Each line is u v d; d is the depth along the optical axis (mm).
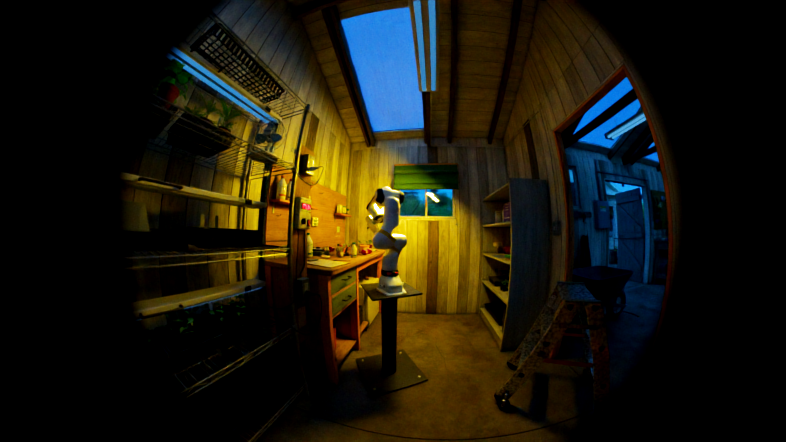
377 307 2203
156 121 255
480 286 2206
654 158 1561
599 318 507
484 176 2313
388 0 987
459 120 2163
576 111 845
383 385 978
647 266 1633
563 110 982
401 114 2216
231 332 532
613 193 4101
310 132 1635
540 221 1338
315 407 709
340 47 1395
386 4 1022
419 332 1787
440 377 1066
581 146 2031
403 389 955
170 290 439
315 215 1793
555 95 1026
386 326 1139
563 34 669
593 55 518
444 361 1262
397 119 2291
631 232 2120
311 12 958
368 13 1118
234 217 881
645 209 1762
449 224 2340
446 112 2084
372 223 1772
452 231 2325
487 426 576
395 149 2535
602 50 437
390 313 1146
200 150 531
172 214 487
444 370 1145
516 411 626
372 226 1786
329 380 955
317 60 1510
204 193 494
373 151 2585
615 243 4138
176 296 374
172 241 348
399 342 1587
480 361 1203
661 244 1417
